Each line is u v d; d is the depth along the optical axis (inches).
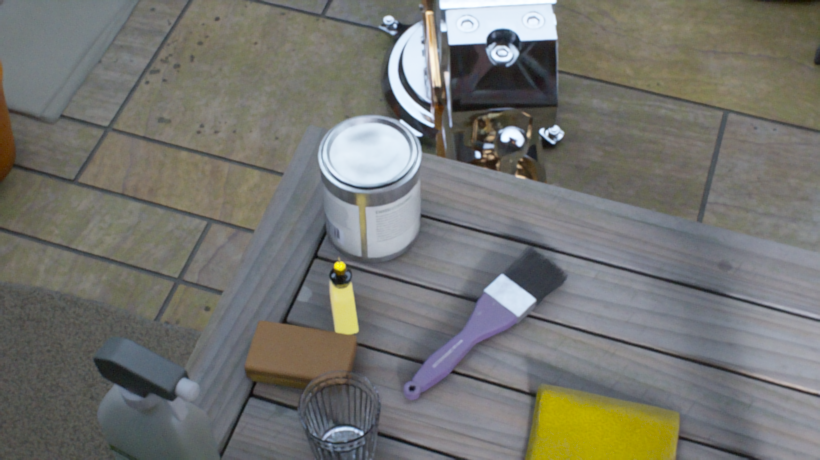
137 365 38.79
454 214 55.88
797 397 50.01
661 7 105.81
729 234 55.01
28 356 85.10
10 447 80.90
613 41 103.38
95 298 88.27
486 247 54.77
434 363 50.50
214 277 89.25
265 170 95.52
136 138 97.69
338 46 103.42
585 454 48.32
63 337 85.91
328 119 98.44
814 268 53.84
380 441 49.04
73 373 84.24
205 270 89.64
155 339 85.60
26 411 82.51
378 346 51.75
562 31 104.18
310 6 106.33
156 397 40.61
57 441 81.12
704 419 49.46
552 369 50.94
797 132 96.99
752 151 95.86
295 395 50.33
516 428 49.30
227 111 99.10
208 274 89.42
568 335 51.93
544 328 52.16
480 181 57.03
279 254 54.64
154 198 93.77
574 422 48.91
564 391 49.50
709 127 97.41
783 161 95.21
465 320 52.45
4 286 88.48
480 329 51.42
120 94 100.35
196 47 103.55
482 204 56.21
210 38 104.18
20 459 80.37
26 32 103.63
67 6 106.17
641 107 98.79
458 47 73.62
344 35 104.21
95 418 82.12
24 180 95.00
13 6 104.08
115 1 106.67
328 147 51.50
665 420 48.77
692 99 99.28
